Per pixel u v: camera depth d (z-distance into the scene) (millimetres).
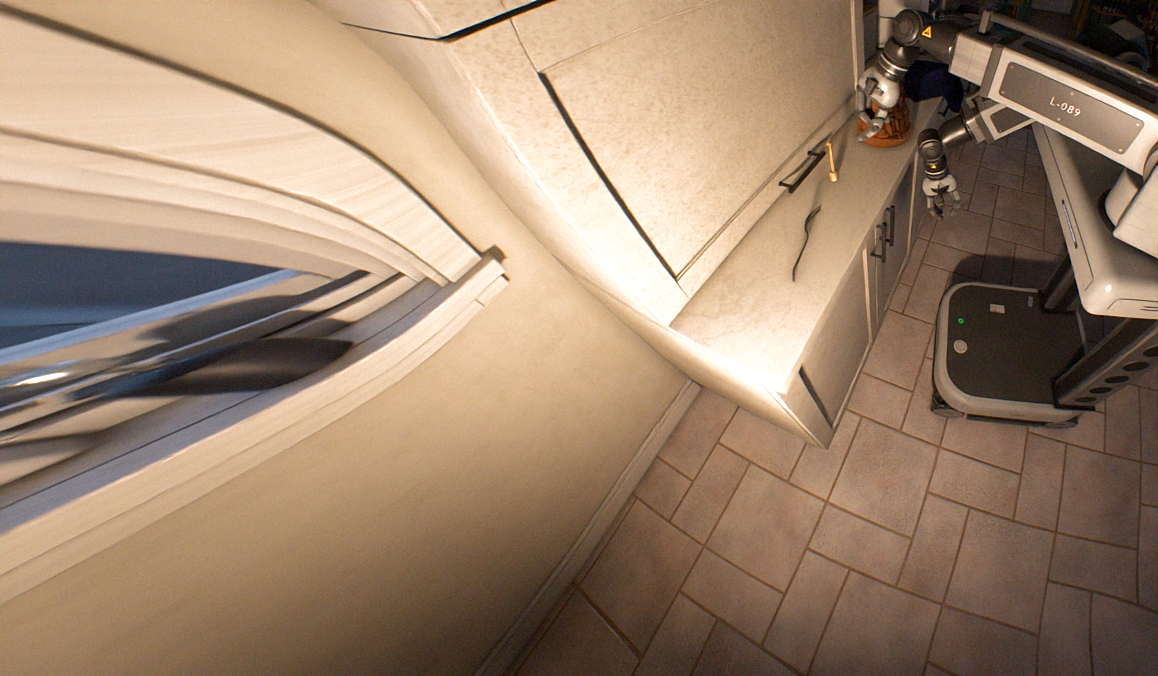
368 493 401
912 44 568
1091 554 825
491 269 498
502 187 443
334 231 357
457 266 456
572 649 644
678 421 1135
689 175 522
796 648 667
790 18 659
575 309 719
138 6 256
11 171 271
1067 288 1130
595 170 368
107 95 251
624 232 424
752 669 632
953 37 515
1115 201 468
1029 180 2223
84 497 282
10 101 241
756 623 704
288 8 286
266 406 314
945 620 724
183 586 341
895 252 1287
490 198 510
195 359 301
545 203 352
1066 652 651
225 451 307
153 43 260
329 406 349
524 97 277
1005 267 1707
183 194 299
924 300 1568
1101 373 787
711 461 1051
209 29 269
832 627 710
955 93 1380
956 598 769
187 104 264
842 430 1157
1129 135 403
